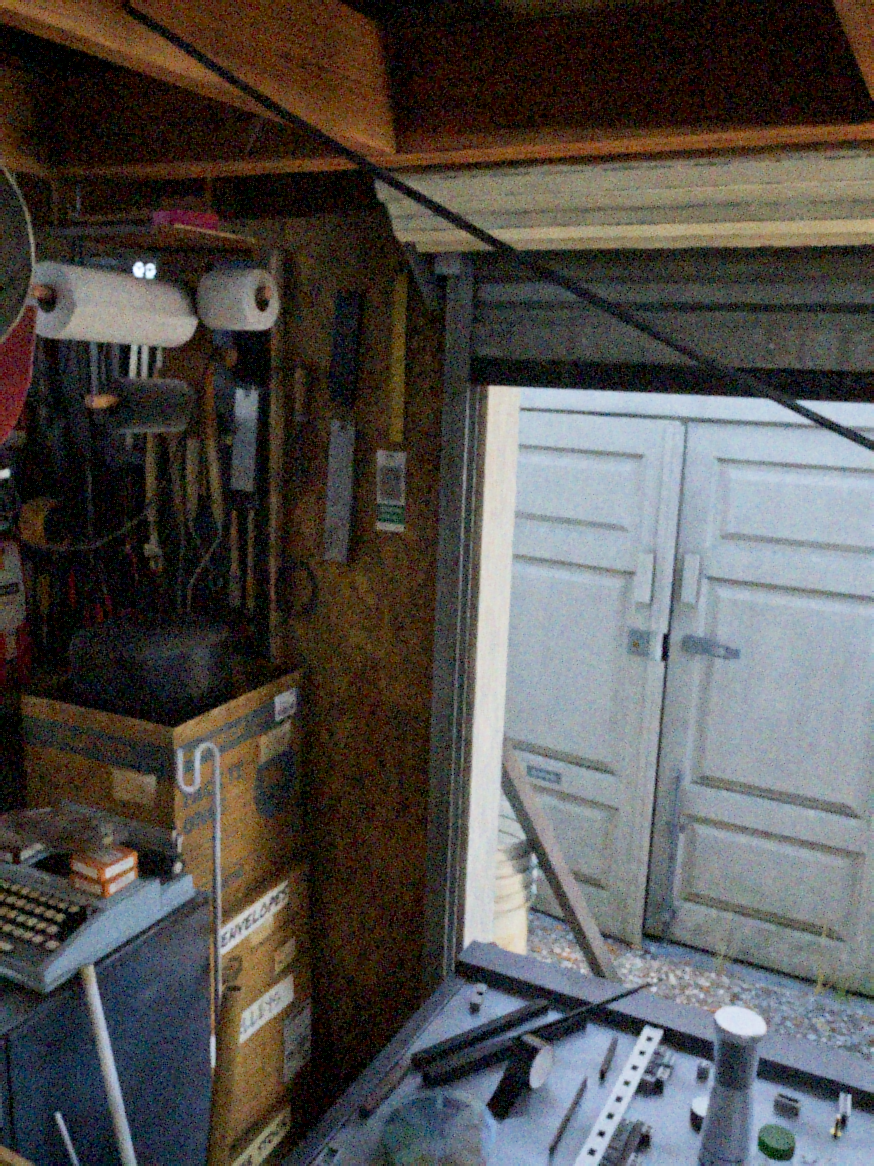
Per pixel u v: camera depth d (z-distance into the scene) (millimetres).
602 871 3392
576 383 1729
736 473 3043
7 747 2303
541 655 3387
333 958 2265
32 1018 1357
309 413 2048
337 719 2147
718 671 3165
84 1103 1467
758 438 2990
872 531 2894
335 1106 1400
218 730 1882
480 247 1598
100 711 1833
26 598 2292
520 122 1250
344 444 2000
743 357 1603
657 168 1326
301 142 1392
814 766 3081
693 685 3209
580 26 1198
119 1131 1435
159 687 1832
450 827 1991
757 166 1273
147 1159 1611
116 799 1849
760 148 1272
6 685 2273
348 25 1200
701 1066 1484
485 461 1906
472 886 2114
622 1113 1388
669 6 1150
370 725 2111
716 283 1607
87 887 1495
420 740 2062
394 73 1300
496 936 2513
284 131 1401
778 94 1115
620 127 1197
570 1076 1481
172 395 1780
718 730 3197
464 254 1735
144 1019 1561
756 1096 1453
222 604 2204
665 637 5194
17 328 751
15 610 2266
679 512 5112
